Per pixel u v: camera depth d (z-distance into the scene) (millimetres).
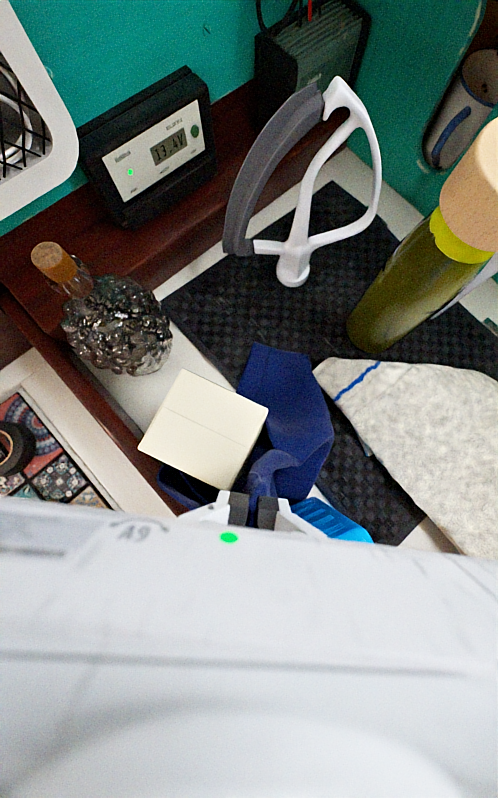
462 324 337
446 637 54
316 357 319
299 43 263
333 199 360
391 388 282
